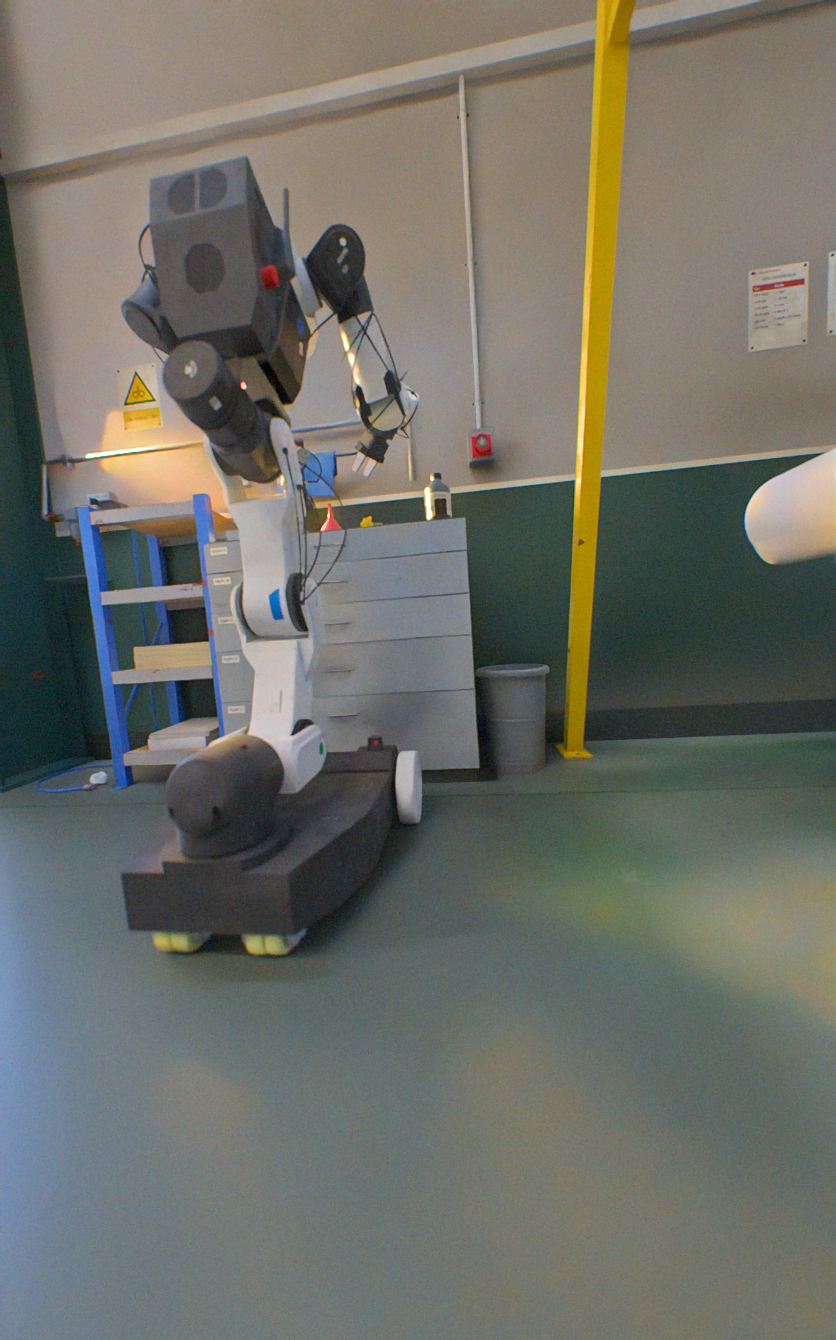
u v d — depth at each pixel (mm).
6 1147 460
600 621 1828
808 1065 485
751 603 1754
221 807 662
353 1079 505
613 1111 453
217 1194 407
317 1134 451
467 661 1384
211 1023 594
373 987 636
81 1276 360
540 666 1615
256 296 784
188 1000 636
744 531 1729
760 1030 529
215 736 1737
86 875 1025
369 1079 504
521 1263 349
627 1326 314
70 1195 415
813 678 1756
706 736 1826
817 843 939
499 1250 357
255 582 954
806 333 1632
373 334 974
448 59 1643
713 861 899
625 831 1053
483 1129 445
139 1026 598
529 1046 530
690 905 767
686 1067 492
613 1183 395
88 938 794
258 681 980
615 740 1865
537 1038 539
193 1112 481
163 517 1558
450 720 1410
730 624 1771
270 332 847
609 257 1125
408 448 1807
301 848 735
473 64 1635
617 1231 364
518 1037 542
